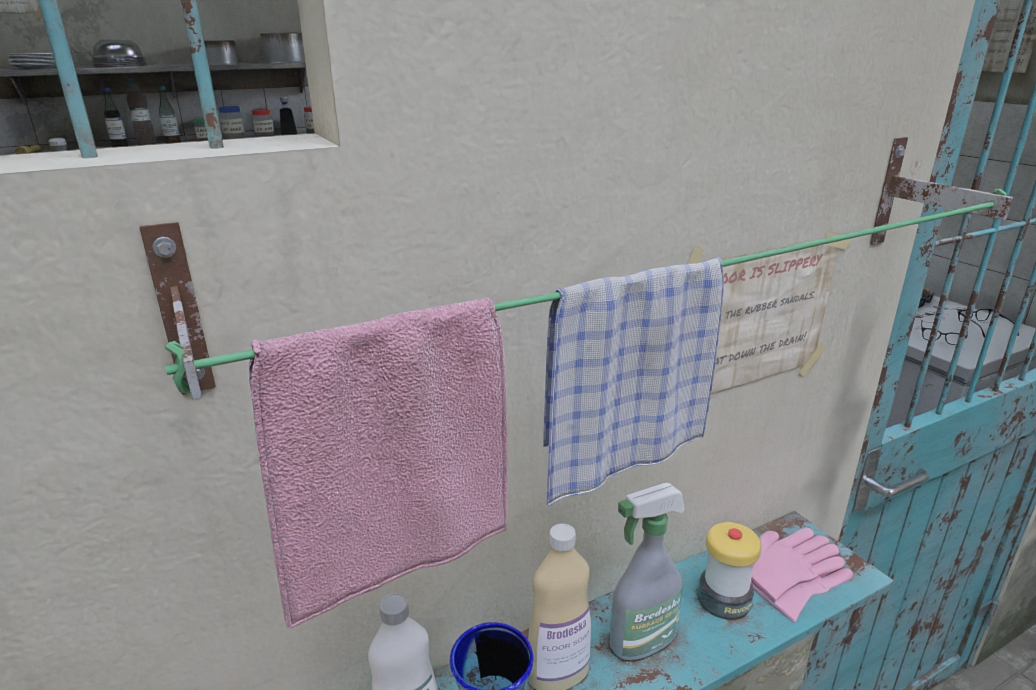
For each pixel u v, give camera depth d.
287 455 0.523
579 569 0.827
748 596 0.994
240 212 0.588
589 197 0.757
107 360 0.582
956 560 1.771
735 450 1.073
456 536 0.633
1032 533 1.907
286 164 0.591
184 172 0.556
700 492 1.070
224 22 3.144
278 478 0.528
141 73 3.066
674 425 0.730
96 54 2.817
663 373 0.684
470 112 0.653
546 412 0.653
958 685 2.059
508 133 0.681
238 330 0.626
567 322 0.609
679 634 0.977
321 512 0.552
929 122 0.995
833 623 1.556
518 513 0.892
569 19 0.666
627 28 0.700
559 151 0.717
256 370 0.485
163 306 0.583
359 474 0.565
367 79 0.597
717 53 0.766
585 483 0.696
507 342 0.778
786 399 1.087
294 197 0.605
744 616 1.006
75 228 0.534
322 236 0.630
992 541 1.849
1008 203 0.865
